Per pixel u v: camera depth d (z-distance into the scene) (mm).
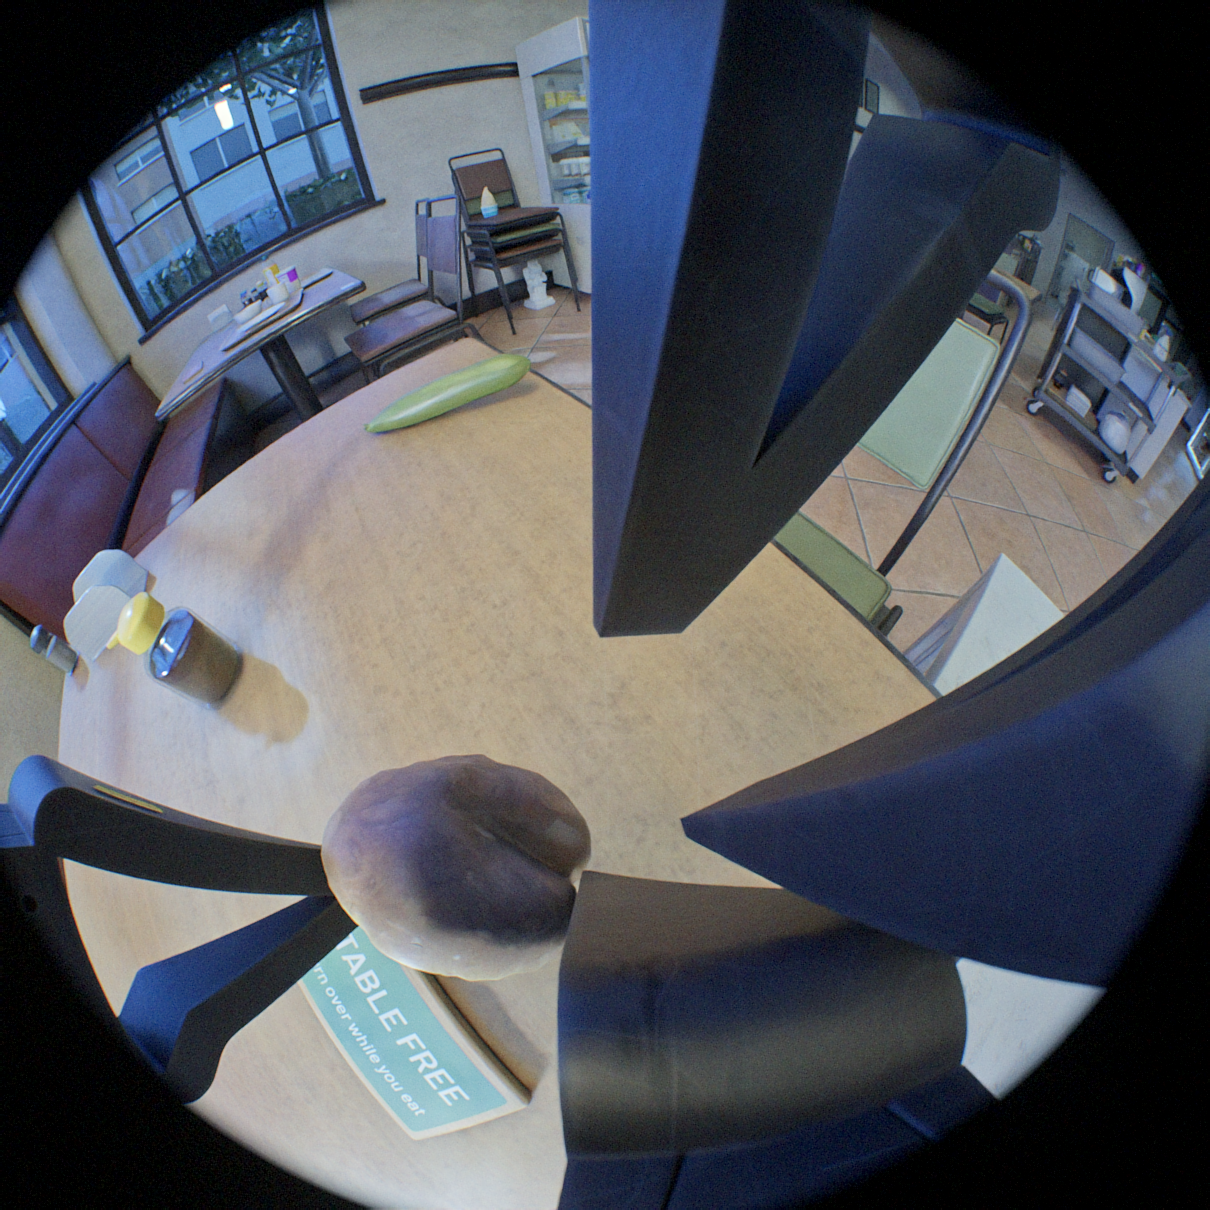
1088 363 933
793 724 193
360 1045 108
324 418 423
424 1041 113
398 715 218
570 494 295
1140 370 743
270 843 50
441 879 56
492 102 1314
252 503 353
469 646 237
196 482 988
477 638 240
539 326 2120
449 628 245
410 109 1146
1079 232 2546
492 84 1210
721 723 199
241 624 267
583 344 1916
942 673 286
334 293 899
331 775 200
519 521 286
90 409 804
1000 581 322
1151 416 728
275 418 2010
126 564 302
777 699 202
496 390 364
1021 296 218
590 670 222
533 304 2287
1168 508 990
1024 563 987
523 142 1615
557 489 299
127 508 1031
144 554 351
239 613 273
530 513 289
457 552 277
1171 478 1128
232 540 326
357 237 1596
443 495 311
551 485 302
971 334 293
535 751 202
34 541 465
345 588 272
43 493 519
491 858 66
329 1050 109
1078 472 1201
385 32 639
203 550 327
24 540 424
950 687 278
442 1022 120
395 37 697
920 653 488
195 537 343
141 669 255
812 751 184
